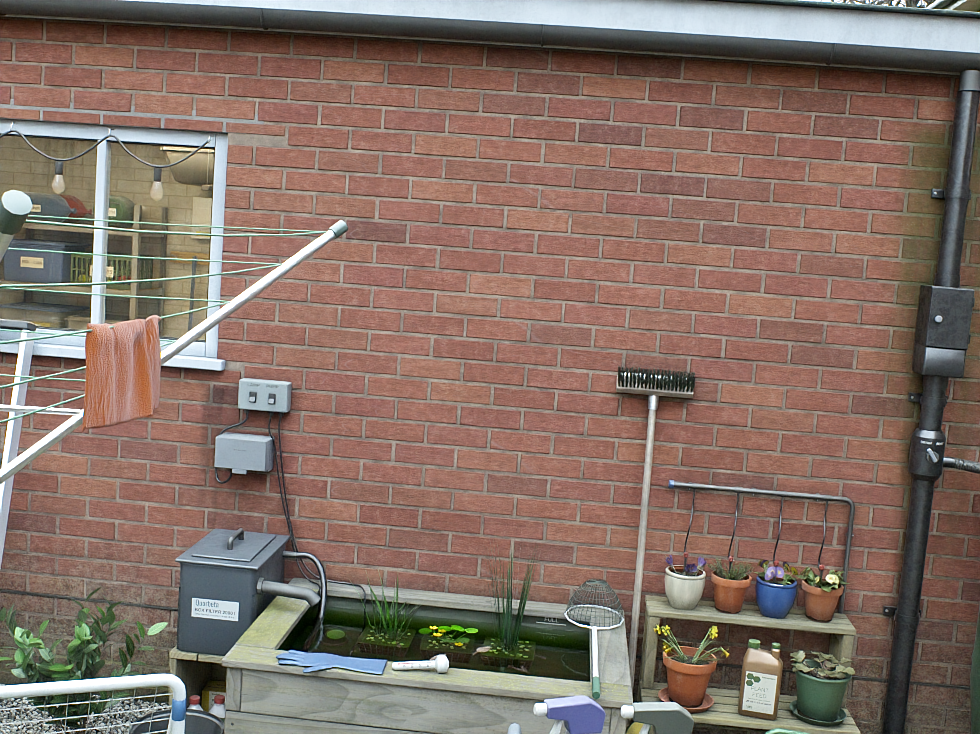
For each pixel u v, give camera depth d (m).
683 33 3.493
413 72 3.703
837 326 3.677
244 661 3.127
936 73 3.564
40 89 3.812
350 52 3.714
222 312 2.250
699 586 3.625
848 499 3.702
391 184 3.748
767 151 3.637
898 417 3.693
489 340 3.778
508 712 3.090
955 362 3.526
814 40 3.569
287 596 3.535
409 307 3.785
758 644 3.461
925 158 3.599
